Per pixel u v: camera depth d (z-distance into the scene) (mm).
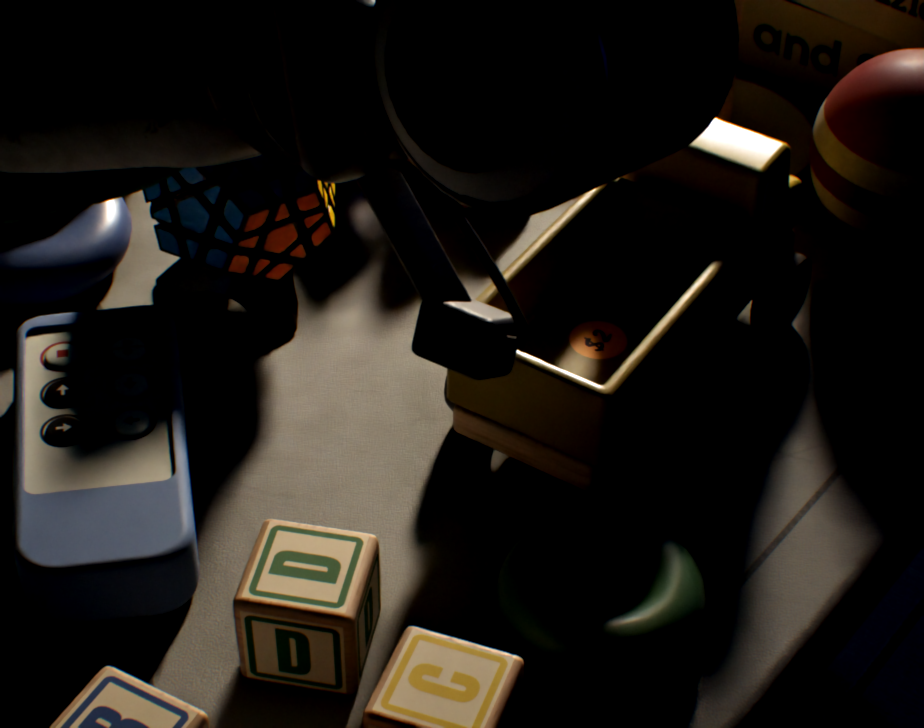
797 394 706
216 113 503
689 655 607
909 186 712
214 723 583
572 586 630
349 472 670
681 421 650
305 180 691
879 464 677
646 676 589
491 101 411
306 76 459
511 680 549
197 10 497
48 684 594
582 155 415
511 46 404
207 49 485
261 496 660
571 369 660
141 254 766
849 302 748
